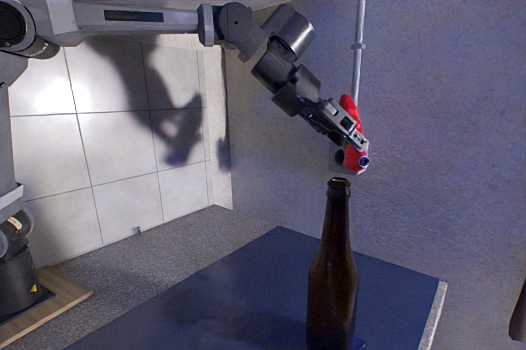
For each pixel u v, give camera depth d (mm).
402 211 584
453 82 480
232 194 919
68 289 471
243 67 767
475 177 491
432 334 387
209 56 760
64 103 525
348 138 447
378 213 618
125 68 598
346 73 592
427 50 493
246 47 409
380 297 454
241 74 777
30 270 430
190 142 758
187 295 464
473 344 556
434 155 523
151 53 635
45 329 400
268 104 741
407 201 573
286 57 433
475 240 513
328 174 675
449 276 555
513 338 505
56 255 558
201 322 408
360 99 586
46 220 535
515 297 494
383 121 567
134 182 656
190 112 742
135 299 458
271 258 567
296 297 456
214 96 797
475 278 527
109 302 452
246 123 807
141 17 367
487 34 439
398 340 374
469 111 475
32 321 404
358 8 532
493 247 498
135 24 368
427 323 402
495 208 483
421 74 507
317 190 706
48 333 393
